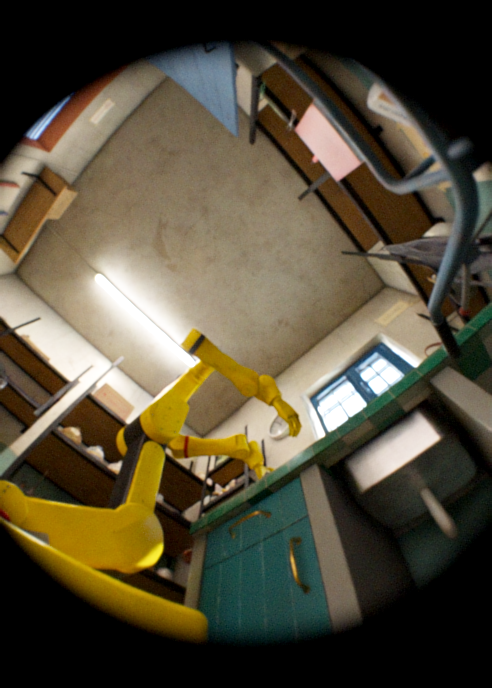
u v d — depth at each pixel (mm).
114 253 2289
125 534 555
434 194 986
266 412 2349
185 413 1074
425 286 1427
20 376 1743
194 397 2801
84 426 1753
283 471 856
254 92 982
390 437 761
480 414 540
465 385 620
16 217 1741
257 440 2131
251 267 2340
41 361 1753
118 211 2166
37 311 2276
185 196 2136
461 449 663
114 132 1941
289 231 2237
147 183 2094
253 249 2288
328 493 725
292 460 864
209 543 890
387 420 771
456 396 620
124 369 2685
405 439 721
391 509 739
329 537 602
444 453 665
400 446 718
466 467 689
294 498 784
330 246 2279
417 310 1807
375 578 565
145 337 2565
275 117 1273
